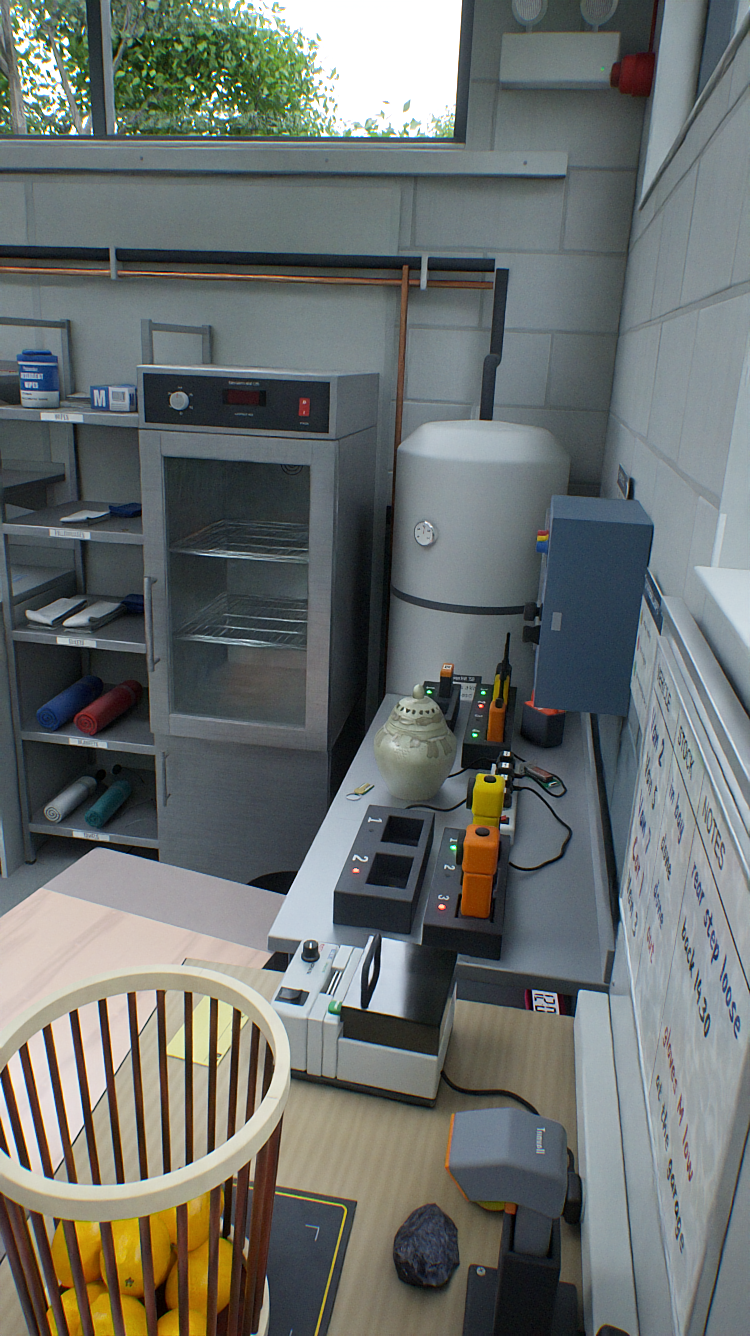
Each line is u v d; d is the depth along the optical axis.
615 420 2.571
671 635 0.992
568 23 2.564
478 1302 0.864
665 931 0.815
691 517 1.164
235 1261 0.727
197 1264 0.833
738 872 0.584
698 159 1.429
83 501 3.217
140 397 2.457
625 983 1.082
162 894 2.223
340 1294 0.880
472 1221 0.960
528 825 1.781
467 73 2.732
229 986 0.838
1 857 3.043
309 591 2.539
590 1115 1.022
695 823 0.731
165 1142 0.903
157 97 14.382
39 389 2.669
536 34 2.512
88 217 2.948
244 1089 1.118
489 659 2.598
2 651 2.908
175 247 2.928
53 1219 0.850
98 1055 1.713
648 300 1.969
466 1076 1.153
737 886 0.583
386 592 3.162
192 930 2.091
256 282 2.917
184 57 13.762
